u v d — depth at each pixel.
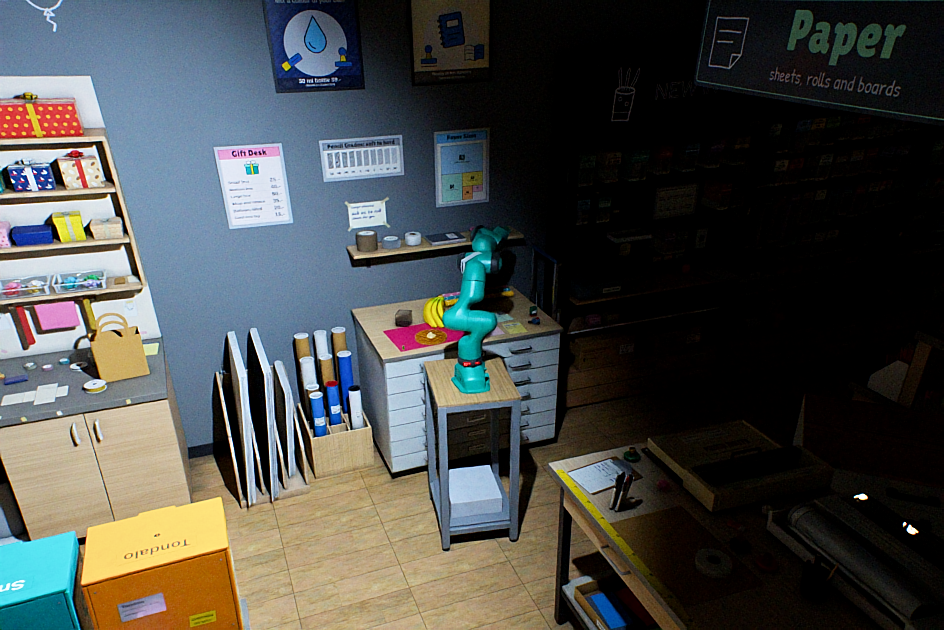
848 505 2.689
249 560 3.871
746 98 4.415
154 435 3.795
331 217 4.264
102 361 3.721
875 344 5.757
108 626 2.204
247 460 4.044
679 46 4.311
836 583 2.465
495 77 4.215
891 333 5.754
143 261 4.046
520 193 4.590
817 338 5.535
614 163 4.371
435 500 4.046
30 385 3.769
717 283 5.303
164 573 2.184
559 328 4.253
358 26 3.856
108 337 3.788
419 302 4.626
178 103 3.762
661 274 4.972
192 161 3.898
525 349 4.200
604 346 4.929
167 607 2.242
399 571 3.770
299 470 4.458
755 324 5.346
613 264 4.934
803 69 1.899
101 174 3.768
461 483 3.997
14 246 3.660
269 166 4.022
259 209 4.107
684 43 4.506
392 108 4.102
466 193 4.464
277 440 4.214
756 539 2.686
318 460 4.401
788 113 4.552
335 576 3.752
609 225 4.783
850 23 1.765
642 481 2.976
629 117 4.220
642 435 4.819
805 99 1.905
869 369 5.570
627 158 4.424
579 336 4.956
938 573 2.413
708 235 5.081
